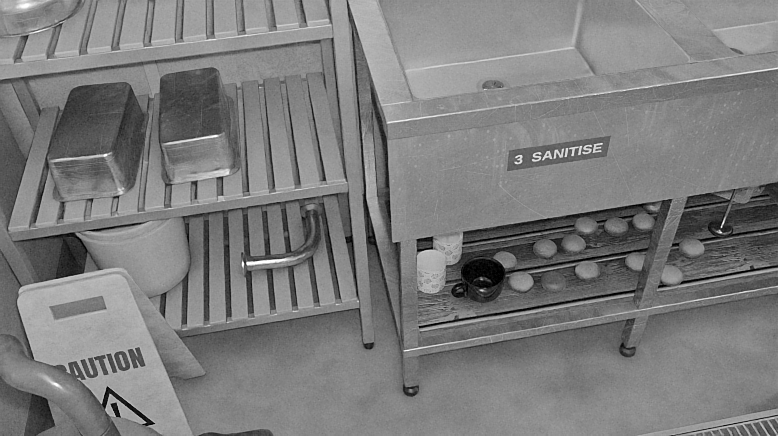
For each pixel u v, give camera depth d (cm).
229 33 131.1
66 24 135.2
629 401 186.8
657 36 147.6
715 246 197.5
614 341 200.6
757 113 141.0
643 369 193.6
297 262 193.9
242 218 210.3
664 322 204.6
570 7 179.5
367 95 193.0
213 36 132.2
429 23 175.5
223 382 195.7
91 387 151.8
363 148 204.6
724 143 144.9
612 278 190.6
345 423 185.3
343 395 191.3
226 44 132.7
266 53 192.4
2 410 164.1
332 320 209.7
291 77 189.5
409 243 151.7
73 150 153.5
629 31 158.7
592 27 176.3
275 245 201.6
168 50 131.4
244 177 218.8
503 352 199.3
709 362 194.4
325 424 185.3
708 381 190.2
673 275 186.2
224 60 191.6
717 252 195.8
